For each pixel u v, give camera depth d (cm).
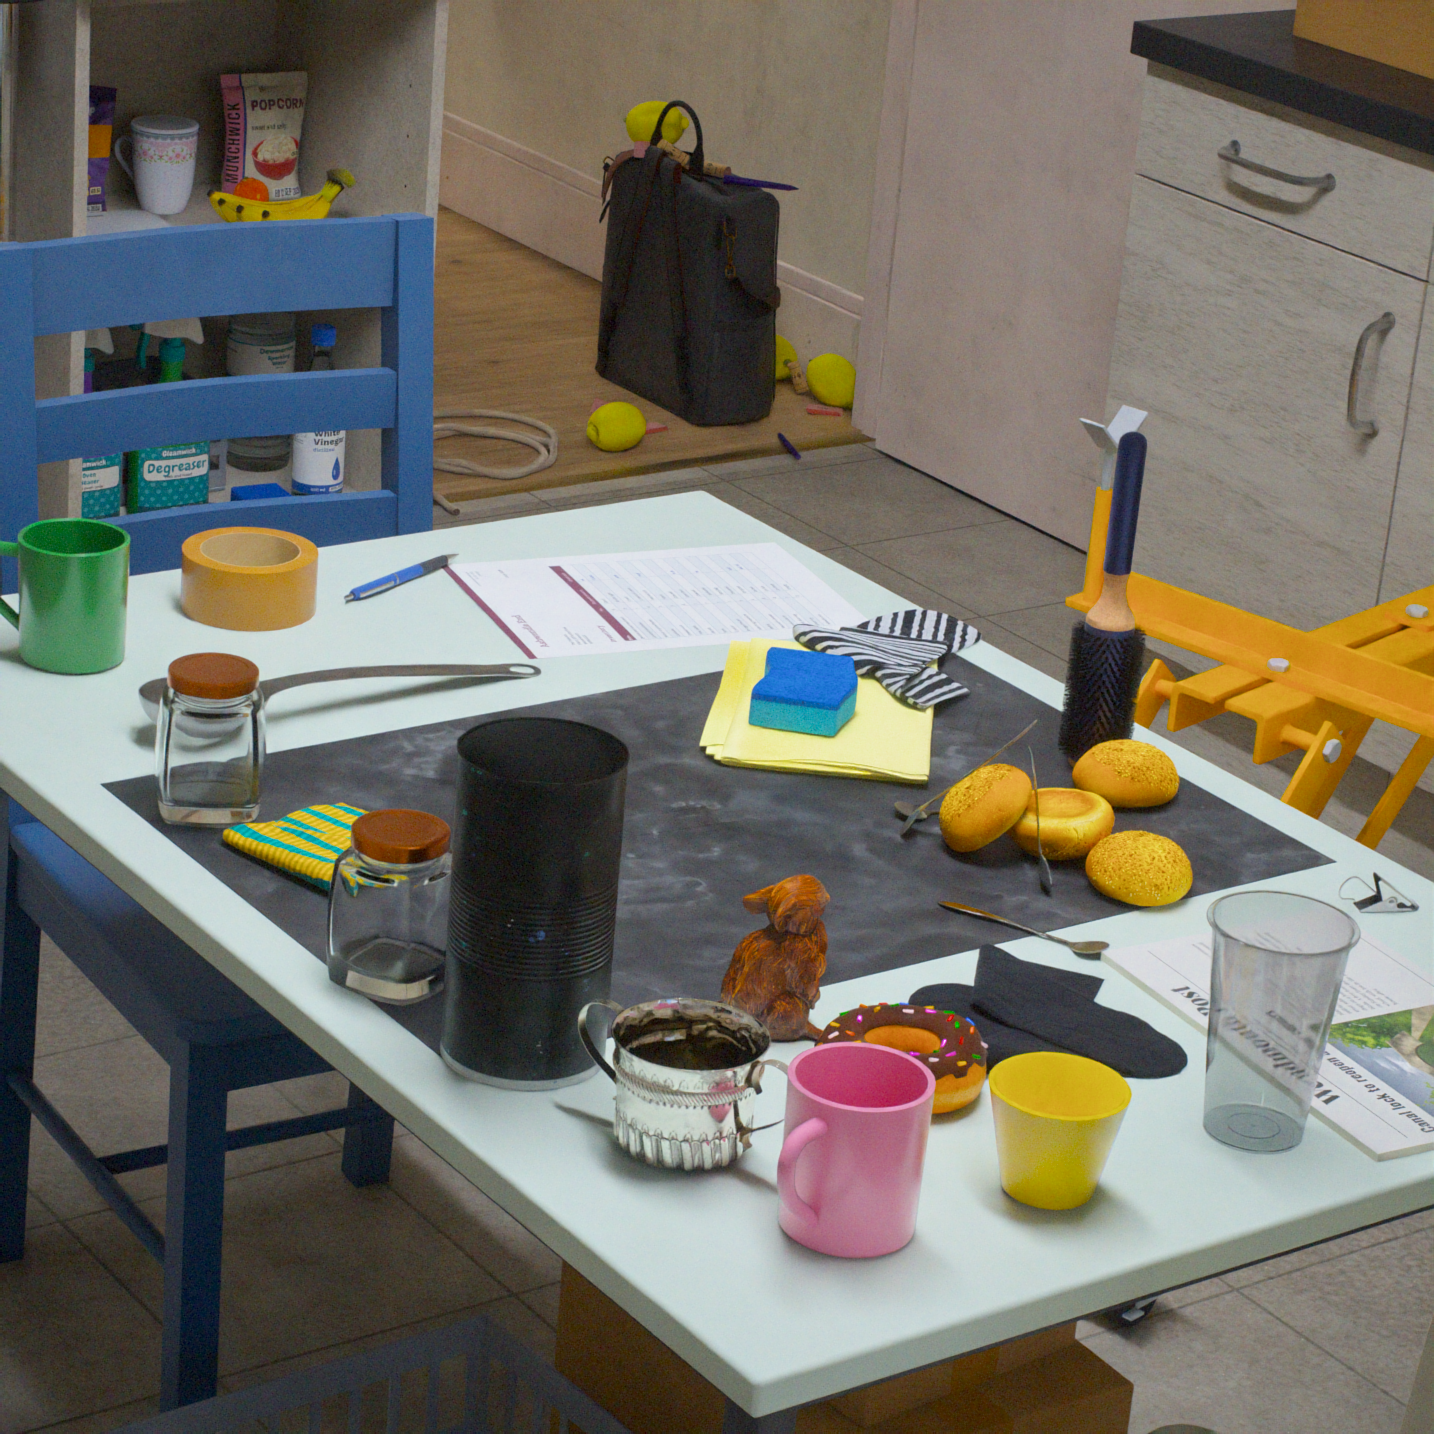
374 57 481.3
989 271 558.9
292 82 494.5
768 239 587.6
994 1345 218.9
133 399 324.5
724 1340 203.4
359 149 488.0
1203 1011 243.4
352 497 337.6
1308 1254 368.6
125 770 267.0
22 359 316.9
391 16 476.4
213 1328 308.4
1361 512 440.7
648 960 245.2
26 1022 337.8
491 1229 361.1
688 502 329.5
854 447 590.5
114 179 495.1
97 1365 334.1
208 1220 304.5
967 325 565.1
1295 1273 365.0
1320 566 447.7
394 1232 359.2
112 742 271.4
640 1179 218.8
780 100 617.5
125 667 284.7
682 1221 214.7
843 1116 208.6
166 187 484.6
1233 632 383.4
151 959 306.2
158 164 483.1
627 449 581.0
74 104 444.2
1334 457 442.9
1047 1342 293.5
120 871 254.0
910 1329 205.9
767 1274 210.1
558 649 294.7
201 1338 308.1
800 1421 283.0
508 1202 218.3
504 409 594.6
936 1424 284.1
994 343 560.6
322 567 307.7
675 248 588.3
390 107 480.1
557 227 674.3
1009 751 282.5
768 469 577.3
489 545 315.5
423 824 236.9
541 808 220.7
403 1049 231.4
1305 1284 363.3
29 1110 342.4
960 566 543.6
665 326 596.0
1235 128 447.8
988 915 254.6
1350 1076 236.5
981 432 566.4
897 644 297.0
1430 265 426.3
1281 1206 221.7
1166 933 255.3
